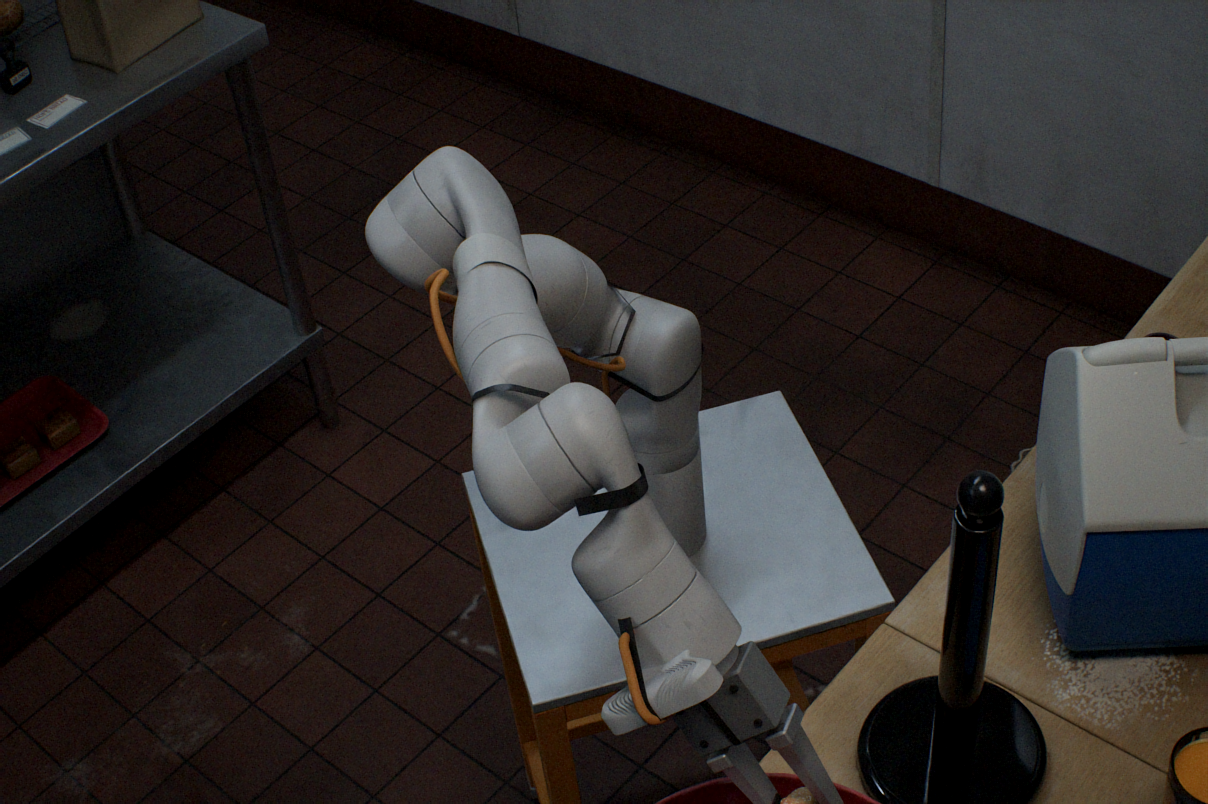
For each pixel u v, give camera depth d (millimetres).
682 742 2501
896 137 3290
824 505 1858
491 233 1185
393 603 2770
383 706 2603
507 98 3994
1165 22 2692
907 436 2968
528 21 3867
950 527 2789
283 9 4496
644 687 1020
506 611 1780
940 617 1486
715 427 1972
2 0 2568
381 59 4209
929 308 3239
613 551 1030
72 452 2743
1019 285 3271
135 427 2808
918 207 3360
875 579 1767
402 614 2750
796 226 3484
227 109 4095
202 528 2947
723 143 3654
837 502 1860
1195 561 1303
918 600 1504
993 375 3072
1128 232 3019
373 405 3164
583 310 1444
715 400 3087
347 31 4350
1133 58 2783
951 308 3233
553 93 3961
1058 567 1365
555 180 3697
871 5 3127
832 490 1875
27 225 3105
